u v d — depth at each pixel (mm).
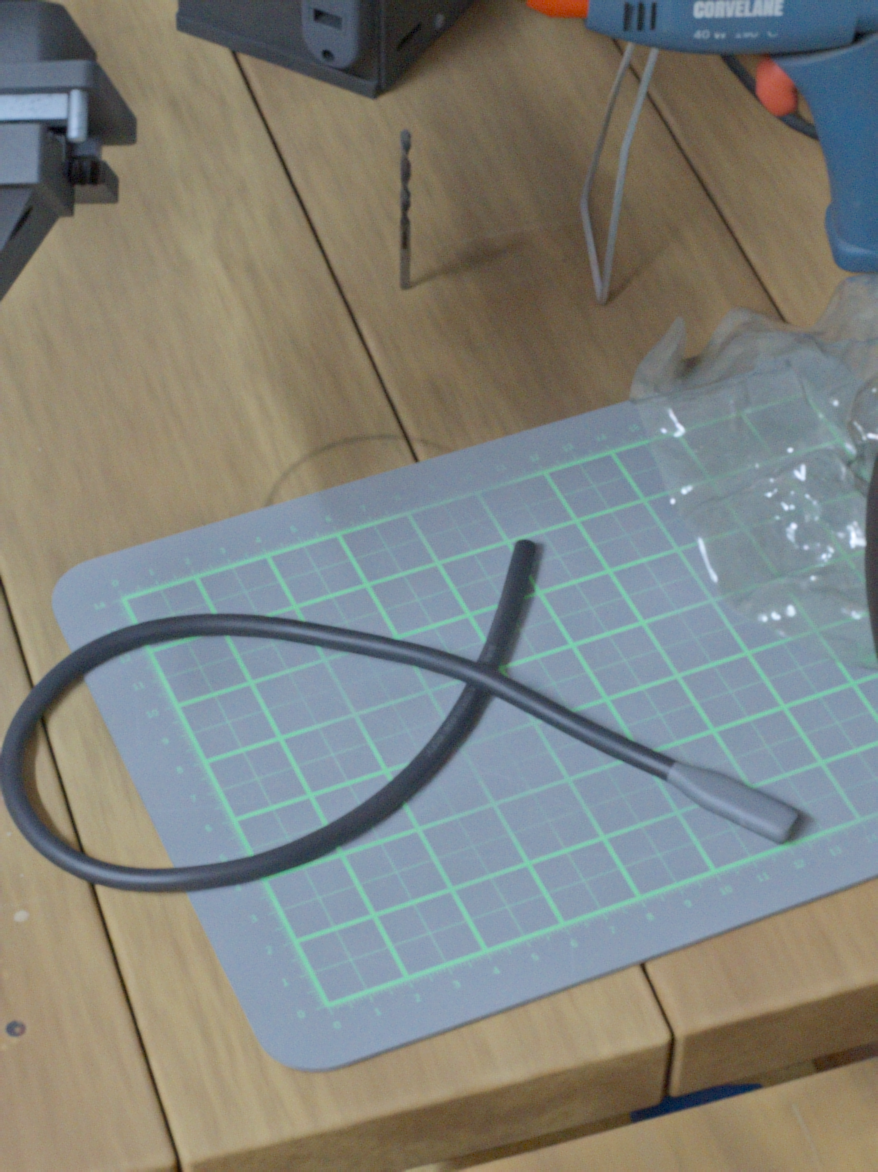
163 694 952
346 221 1117
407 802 923
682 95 1173
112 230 1113
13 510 1012
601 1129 1615
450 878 903
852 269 1097
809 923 895
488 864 907
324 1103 850
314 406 1048
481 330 1076
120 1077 855
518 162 1142
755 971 883
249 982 876
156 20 1205
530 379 1058
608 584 987
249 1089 853
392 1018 867
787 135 1156
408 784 919
